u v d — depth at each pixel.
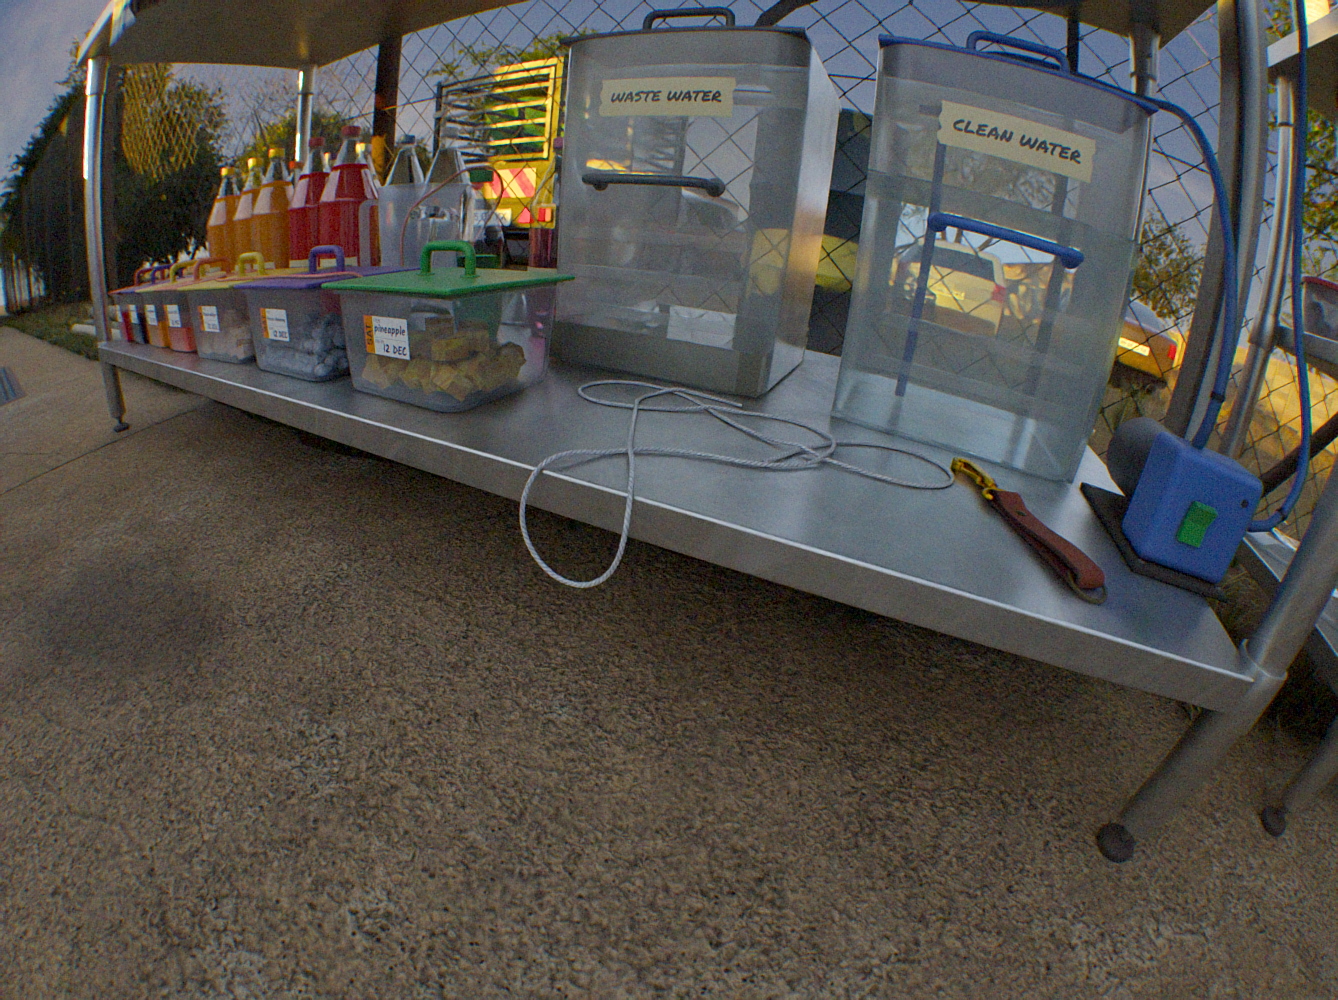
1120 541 0.333
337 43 0.845
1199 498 0.269
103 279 0.726
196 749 0.329
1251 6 0.179
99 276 0.713
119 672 0.369
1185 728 0.405
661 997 0.240
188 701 0.367
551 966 0.252
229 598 0.494
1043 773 0.381
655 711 0.444
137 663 0.385
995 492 0.370
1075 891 0.276
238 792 0.309
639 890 0.303
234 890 0.244
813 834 0.345
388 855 0.299
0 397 1.095
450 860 0.305
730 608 0.576
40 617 0.391
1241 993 0.146
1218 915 0.214
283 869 0.269
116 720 0.324
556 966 0.252
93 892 0.196
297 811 0.311
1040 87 0.325
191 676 0.392
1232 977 0.162
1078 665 0.253
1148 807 0.269
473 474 0.388
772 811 0.363
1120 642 0.237
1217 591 0.274
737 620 0.559
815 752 0.413
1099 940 0.236
